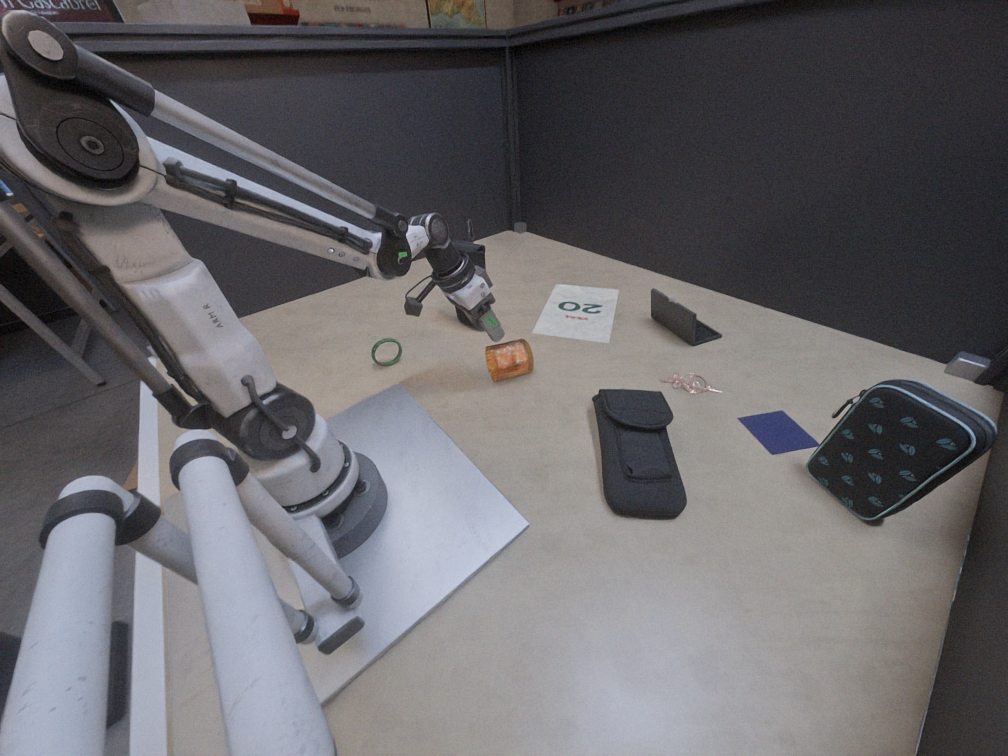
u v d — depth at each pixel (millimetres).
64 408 1944
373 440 619
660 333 839
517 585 436
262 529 228
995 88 527
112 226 253
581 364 766
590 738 331
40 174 199
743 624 392
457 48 1038
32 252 249
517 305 987
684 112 847
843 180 692
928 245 646
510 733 337
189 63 745
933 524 462
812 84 667
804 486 515
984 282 616
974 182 578
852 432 451
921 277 670
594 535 478
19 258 2507
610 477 509
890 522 468
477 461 584
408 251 431
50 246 3025
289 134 902
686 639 385
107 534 141
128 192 230
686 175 905
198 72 758
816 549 447
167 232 278
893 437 410
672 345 799
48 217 706
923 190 622
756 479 528
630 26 853
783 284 848
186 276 271
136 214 261
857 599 403
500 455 591
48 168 200
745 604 406
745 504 499
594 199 1148
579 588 429
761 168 782
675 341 810
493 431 633
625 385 705
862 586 413
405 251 427
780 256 828
